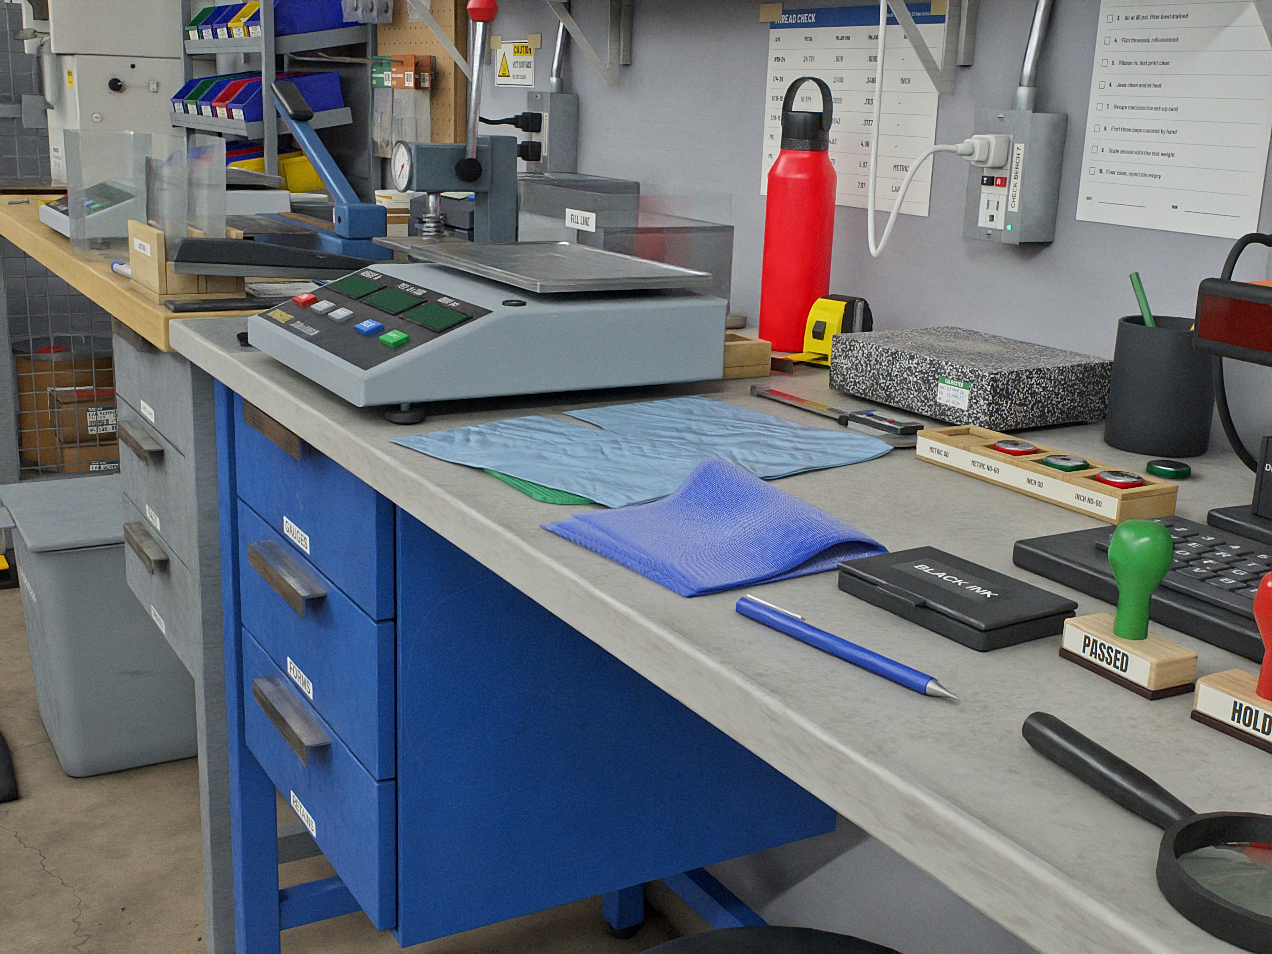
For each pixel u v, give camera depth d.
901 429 1.147
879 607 0.774
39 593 2.371
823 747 0.616
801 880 1.809
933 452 1.085
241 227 2.020
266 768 1.604
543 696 1.328
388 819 1.291
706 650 0.704
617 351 1.232
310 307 1.338
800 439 1.142
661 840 1.441
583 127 2.103
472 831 1.325
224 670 1.820
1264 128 1.143
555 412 1.215
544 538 0.871
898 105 1.511
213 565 1.779
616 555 0.832
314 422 1.186
